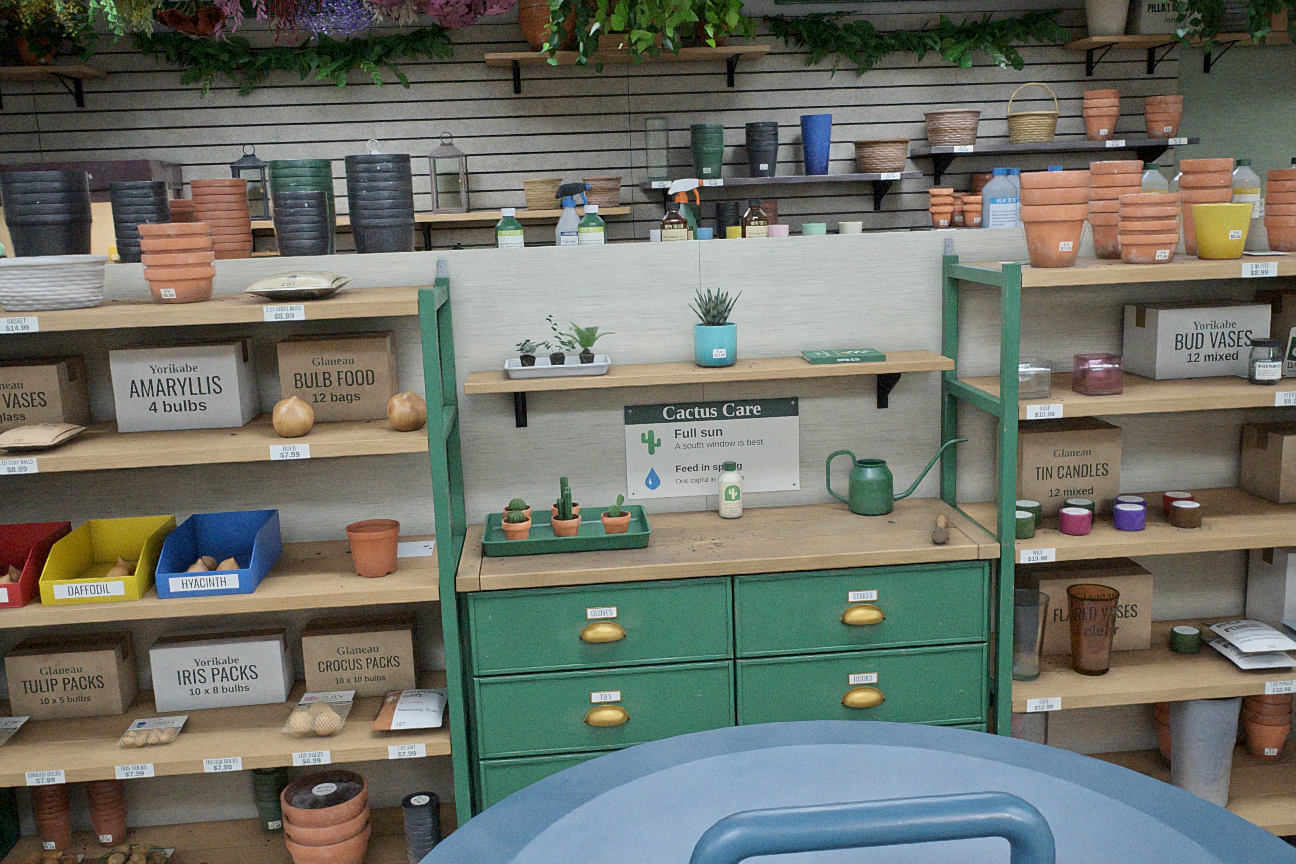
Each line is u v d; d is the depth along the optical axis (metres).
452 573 2.590
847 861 0.362
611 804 0.403
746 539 2.789
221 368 2.702
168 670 2.858
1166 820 0.381
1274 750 3.181
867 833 0.319
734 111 5.168
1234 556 3.217
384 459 2.966
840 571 2.672
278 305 2.454
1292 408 3.151
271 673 2.890
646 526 2.807
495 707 2.664
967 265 2.875
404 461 2.971
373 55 4.906
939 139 5.066
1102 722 3.276
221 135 5.003
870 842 0.320
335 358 2.723
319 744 2.673
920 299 3.008
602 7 3.781
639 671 2.674
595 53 4.803
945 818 0.321
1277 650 2.903
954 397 3.028
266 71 4.892
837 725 0.466
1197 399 2.667
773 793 0.406
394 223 2.937
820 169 5.064
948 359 2.849
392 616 2.993
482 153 5.110
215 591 2.587
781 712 2.727
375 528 2.748
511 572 2.608
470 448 2.980
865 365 2.819
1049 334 3.055
